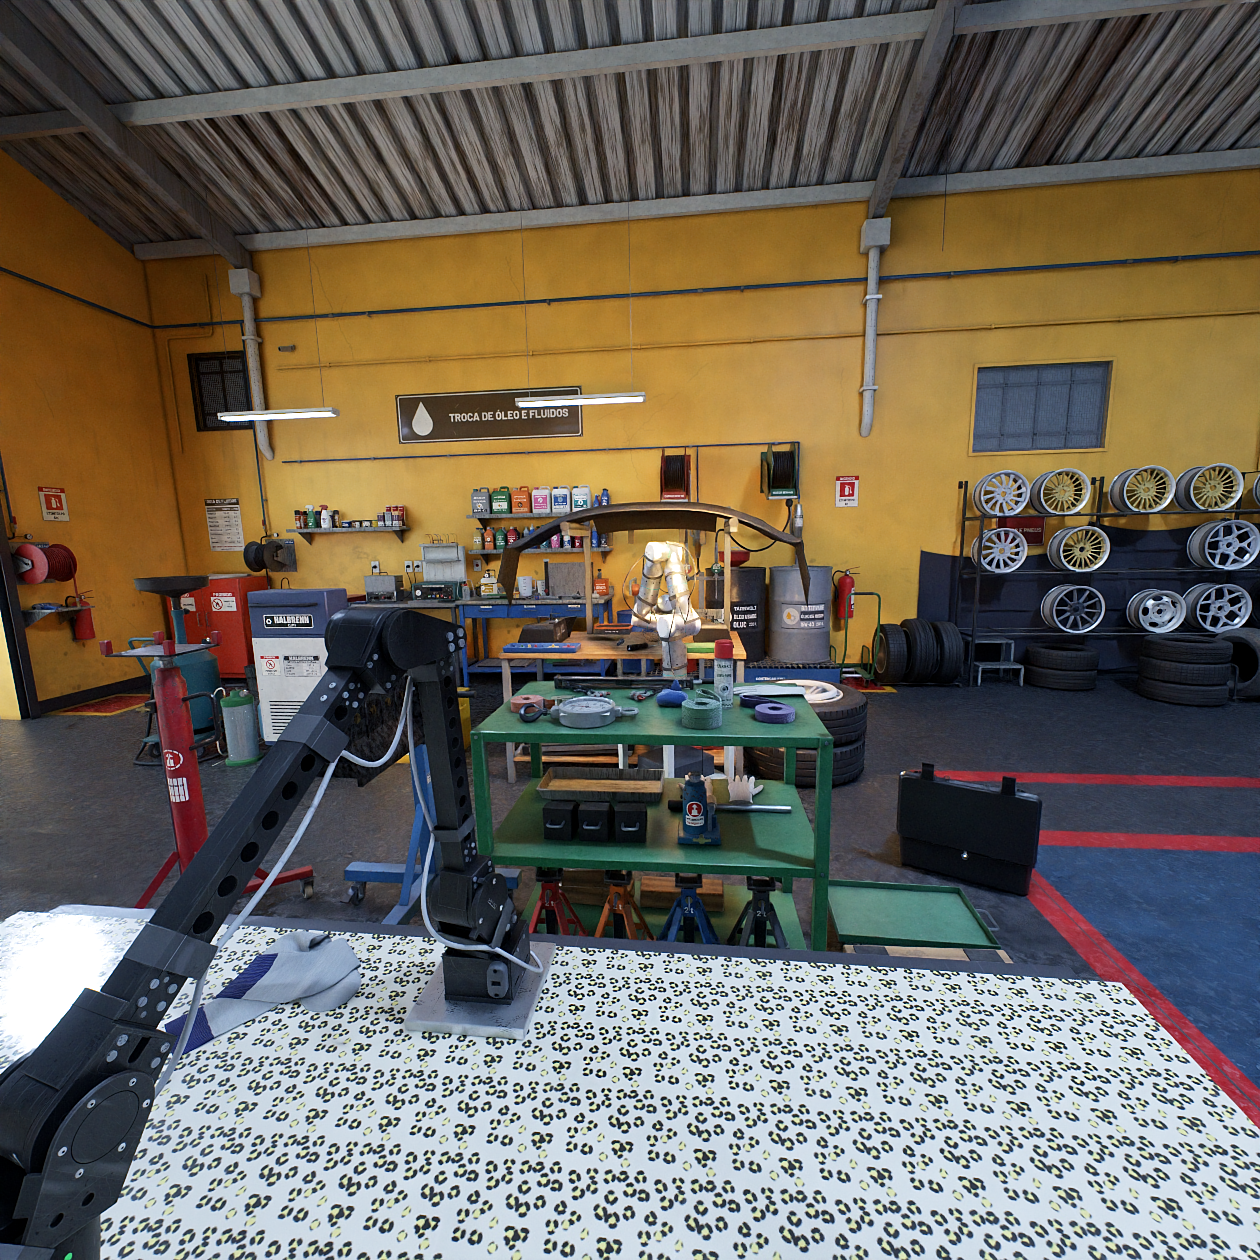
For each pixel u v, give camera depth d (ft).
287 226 19.009
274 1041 2.472
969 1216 1.787
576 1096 2.199
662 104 15.024
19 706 16.351
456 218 18.475
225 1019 2.584
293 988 2.741
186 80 14.574
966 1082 2.223
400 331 19.513
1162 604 17.227
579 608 18.164
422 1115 2.139
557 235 18.503
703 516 11.901
